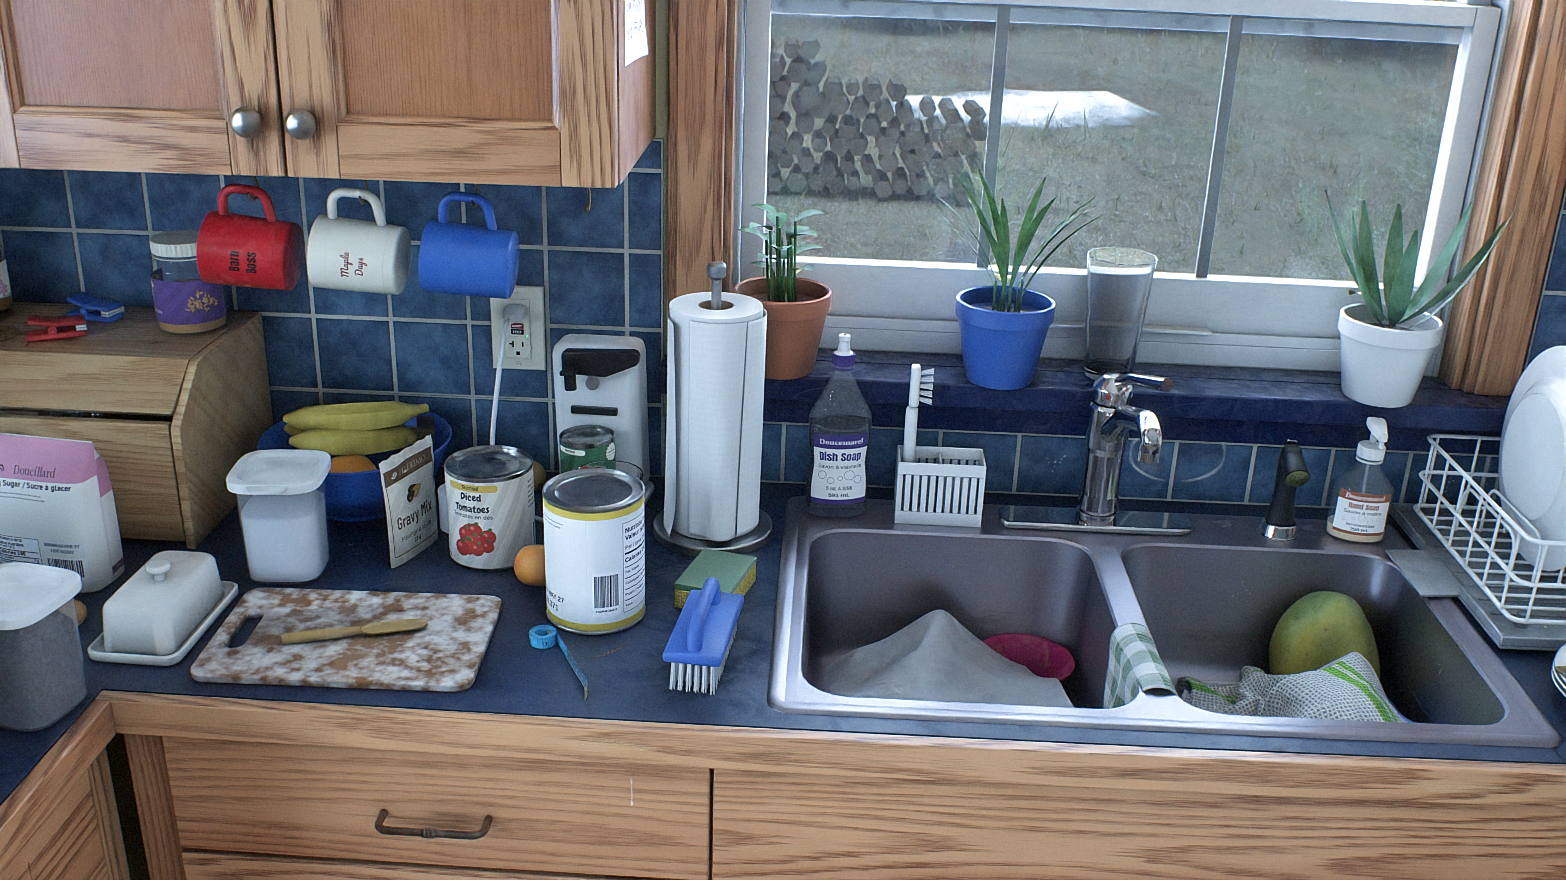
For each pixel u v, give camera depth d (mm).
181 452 1652
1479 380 1824
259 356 1867
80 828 1369
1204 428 1872
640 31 1586
